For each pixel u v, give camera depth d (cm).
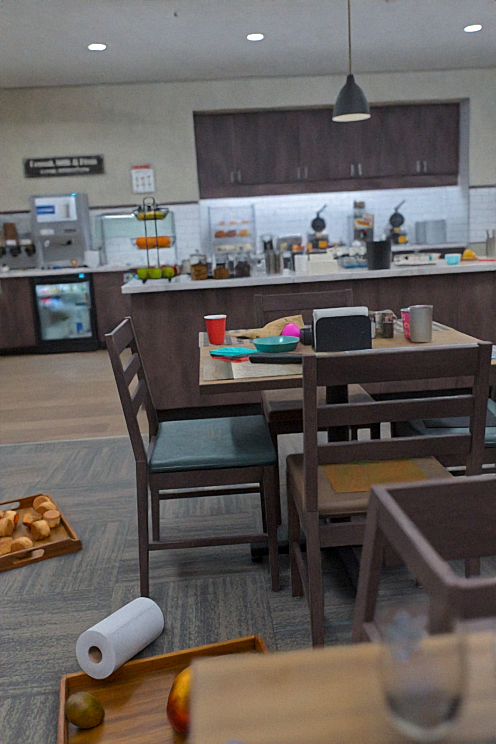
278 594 204.5
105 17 481.0
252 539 202.7
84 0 444.6
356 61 652.8
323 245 758.5
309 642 180.0
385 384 399.1
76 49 557.0
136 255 718.6
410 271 382.0
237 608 198.2
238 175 737.6
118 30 512.7
